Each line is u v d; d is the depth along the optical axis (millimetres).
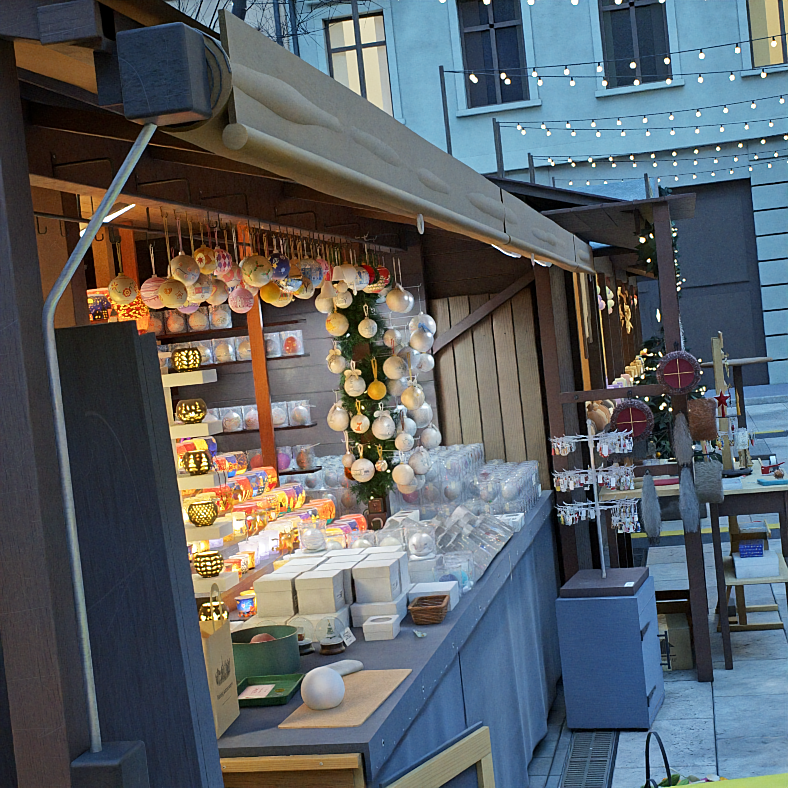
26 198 1373
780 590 7992
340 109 1771
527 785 4824
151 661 1860
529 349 6649
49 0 1313
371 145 1922
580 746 5462
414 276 6698
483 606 4290
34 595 1347
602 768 5169
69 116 2853
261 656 3377
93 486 1834
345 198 2018
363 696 3110
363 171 1865
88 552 1852
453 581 4114
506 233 3364
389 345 5690
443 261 6794
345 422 5694
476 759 3057
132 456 1816
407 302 5632
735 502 6328
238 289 4220
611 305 14203
